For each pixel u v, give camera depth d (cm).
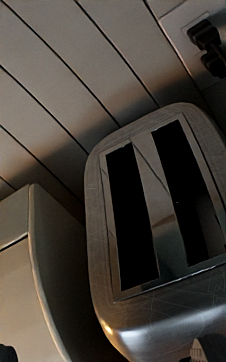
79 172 54.9
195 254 29.5
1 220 47.5
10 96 45.0
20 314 40.9
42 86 43.6
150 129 34.8
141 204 41.9
